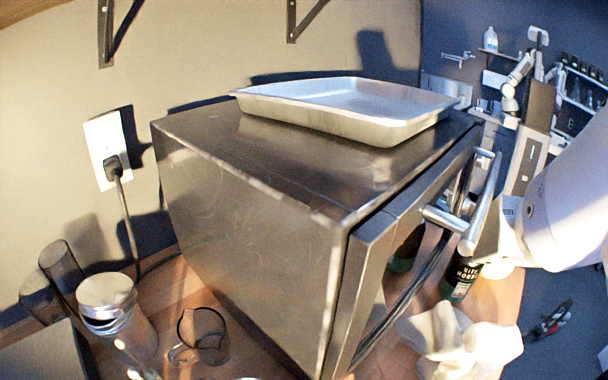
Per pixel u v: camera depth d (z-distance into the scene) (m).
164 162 0.298
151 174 0.410
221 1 0.362
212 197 0.209
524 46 1.557
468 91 2.271
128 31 0.278
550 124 1.059
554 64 1.328
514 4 1.389
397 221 0.126
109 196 0.361
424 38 2.409
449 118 0.325
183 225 0.329
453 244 0.477
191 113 0.322
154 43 0.320
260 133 0.230
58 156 0.269
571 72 1.178
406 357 0.283
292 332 0.198
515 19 1.479
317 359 0.187
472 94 2.279
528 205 0.127
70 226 0.314
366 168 0.167
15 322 0.220
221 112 0.313
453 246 0.472
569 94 1.343
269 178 0.155
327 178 0.155
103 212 0.359
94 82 0.275
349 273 0.126
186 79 0.390
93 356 0.241
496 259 0.177
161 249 0.473
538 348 0.834
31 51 0.167
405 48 0.862
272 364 0.286
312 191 0.143
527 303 1.153
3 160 0.186
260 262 0.186
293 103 0.222
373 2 0.635
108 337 0.212
